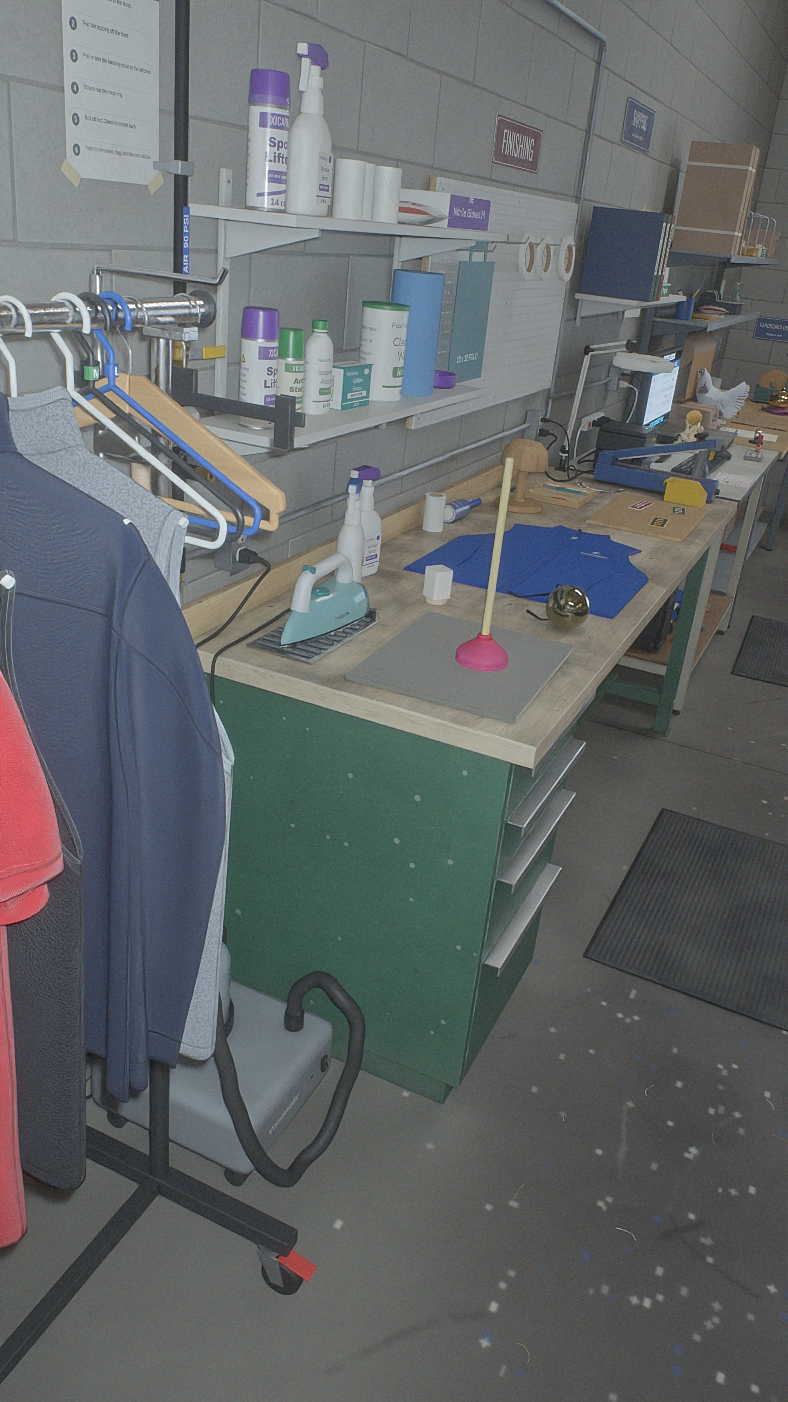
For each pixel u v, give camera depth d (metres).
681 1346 1.816
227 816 1.154
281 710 2.059
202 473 1.838
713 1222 2.053
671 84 4.380
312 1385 1.694
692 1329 1.846
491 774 1.907
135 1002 1.161
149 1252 1.878
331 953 2.227
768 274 7.232
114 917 1.113
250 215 1.721
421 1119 2.216
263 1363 1.718
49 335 1.575
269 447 1.856
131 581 0.978
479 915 2.028
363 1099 2.250
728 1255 1.989
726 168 4.642
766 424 5.543
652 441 3.975
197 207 1.756
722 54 5.078
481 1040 2.293
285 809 2.143
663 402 4.390
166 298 1.261
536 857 2.143
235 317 1.996
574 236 3.696
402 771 1.988
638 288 3.787
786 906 3.060
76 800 1.127
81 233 1.581
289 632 2.071
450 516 3.079
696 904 3.024
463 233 2.304
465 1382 1.723
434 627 2.261
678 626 3.891
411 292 2.350
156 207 1.717
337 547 2.390
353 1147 2.132
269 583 2.330
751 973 2.760
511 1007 2.561
